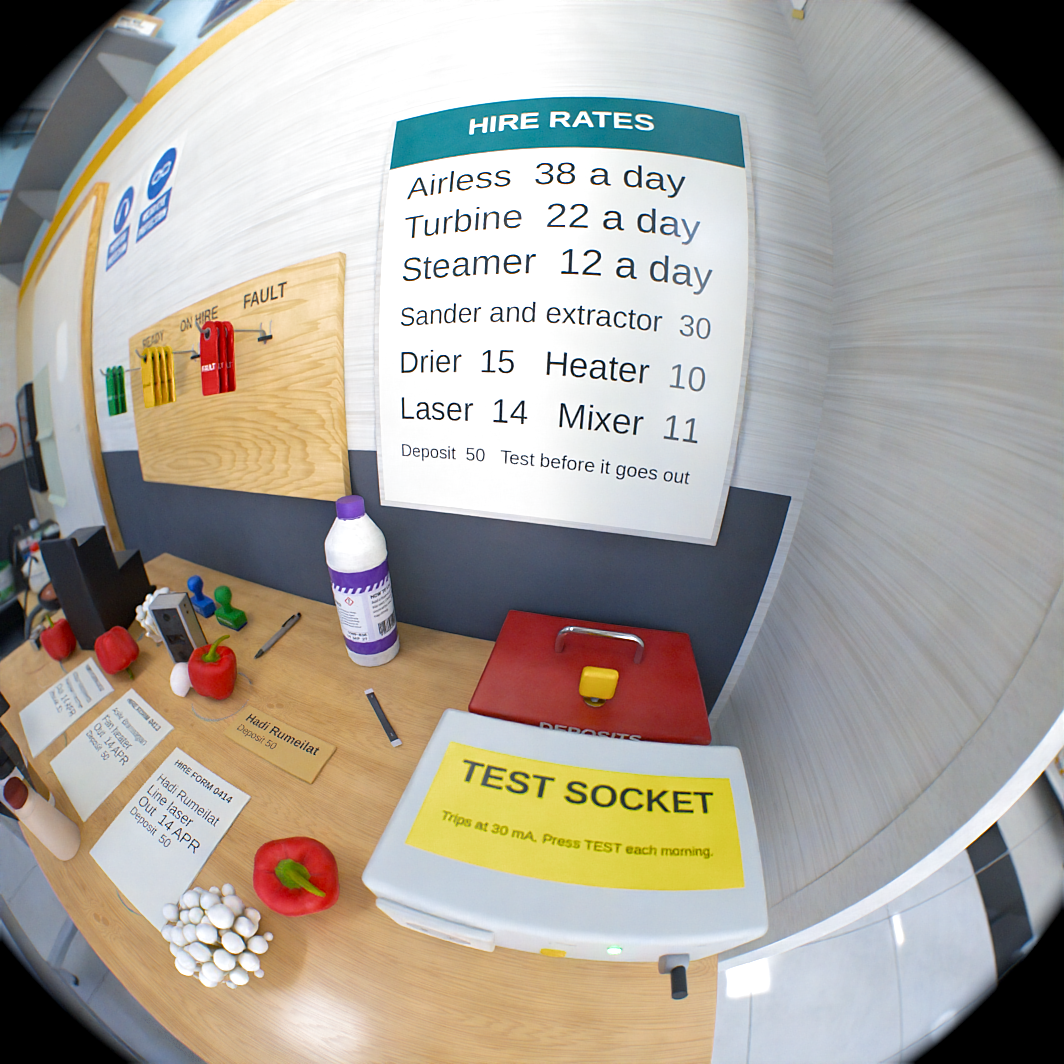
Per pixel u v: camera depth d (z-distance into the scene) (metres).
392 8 0.195
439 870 0.185
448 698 0.493
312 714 0.433
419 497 0.529
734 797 0.231
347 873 0.251
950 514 0.171
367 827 0.304
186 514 0.707
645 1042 0.103
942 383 0.169
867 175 0.172
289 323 0.458
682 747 0.285
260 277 0.435
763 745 0.409
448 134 0.317
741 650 0.532
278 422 0.527
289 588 0.695
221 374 0.401
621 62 0.235
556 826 0.222
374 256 0.420
